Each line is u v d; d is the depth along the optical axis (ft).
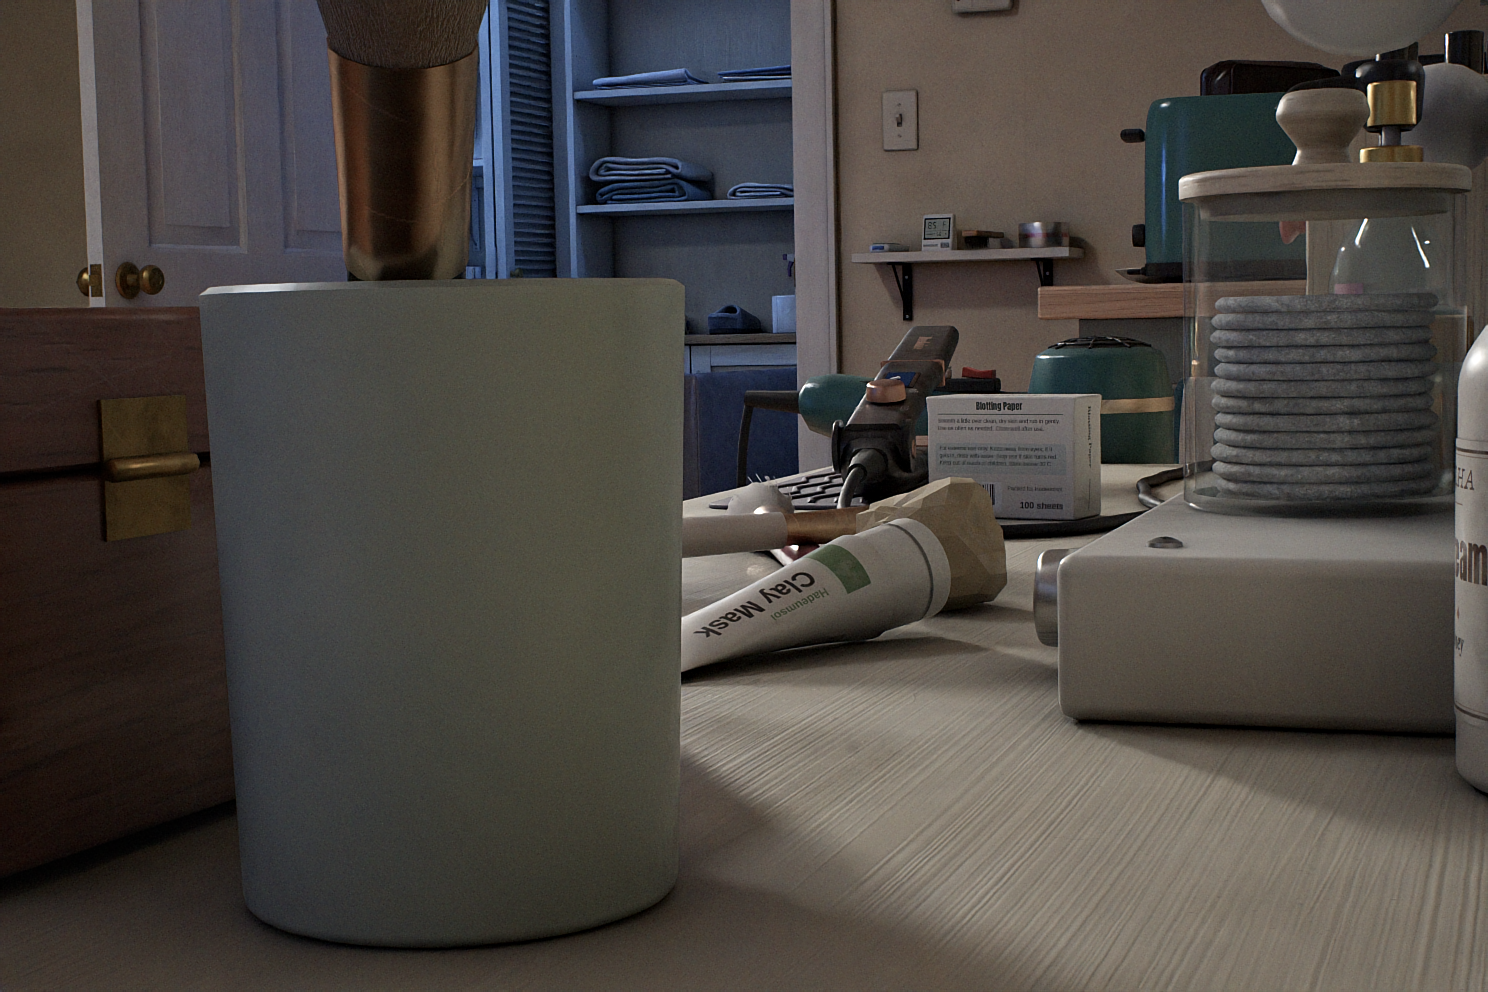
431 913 1.014
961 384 4.469
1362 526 1.705
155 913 1.098
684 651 1.804
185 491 1.253
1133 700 1.535
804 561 1.926
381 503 0.994
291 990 0.965
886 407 3.468
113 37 12.913
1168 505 1.925
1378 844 1.187
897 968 0.979
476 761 1.008
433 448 0.990
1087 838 1.214
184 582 1.257
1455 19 13.198
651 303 1.044
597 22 20.588
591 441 1.018
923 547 1.968
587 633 1.026
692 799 1.334
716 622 1.845
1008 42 14.073
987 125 14.163
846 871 1.153
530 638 1.011
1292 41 13.511
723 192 20.612
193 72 13.551
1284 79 9.067
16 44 16.467
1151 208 7.407
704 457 16.050
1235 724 1.519
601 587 1.029
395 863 1.013
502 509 0.999
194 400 1.263
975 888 1.113
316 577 1.008
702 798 1.336
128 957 1.021
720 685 1.749
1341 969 0.964
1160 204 7.375
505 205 20.406
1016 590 2.313
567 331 1.005
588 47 20.394
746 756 1.462
